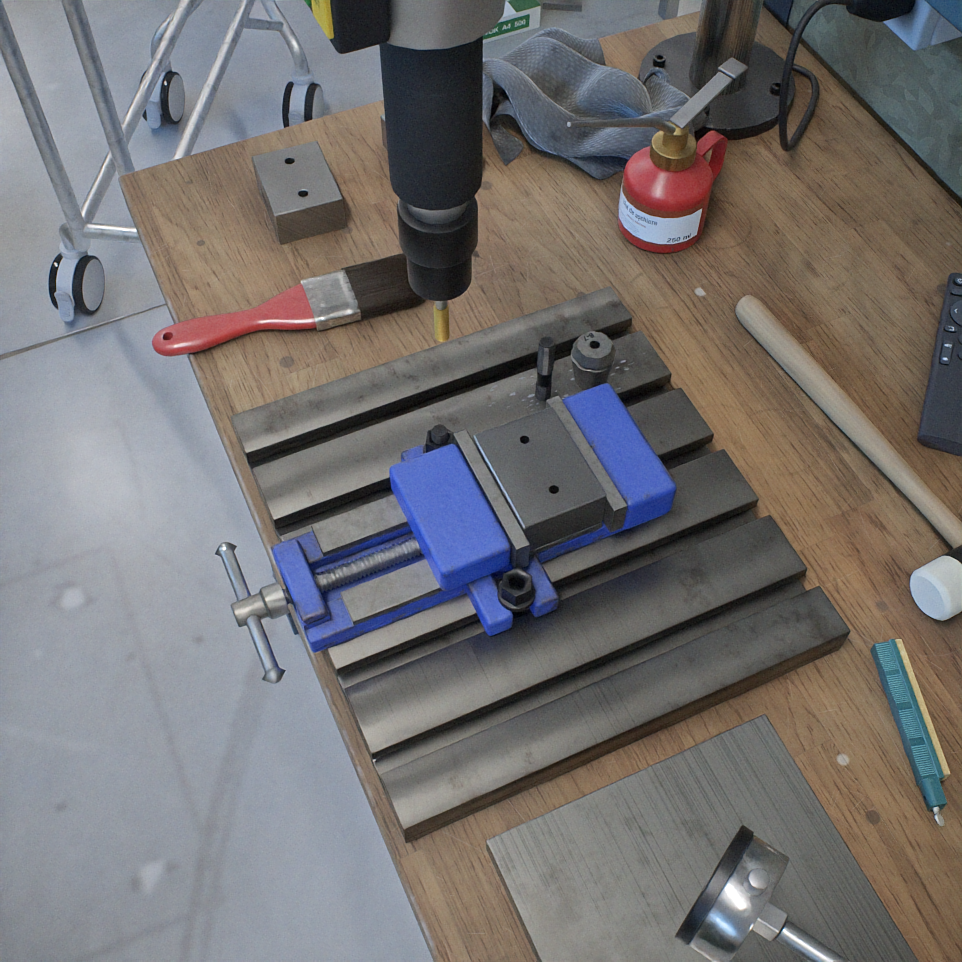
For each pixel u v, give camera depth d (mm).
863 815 721
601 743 720
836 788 731
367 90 2437
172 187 1041
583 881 654
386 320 951
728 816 675
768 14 1185
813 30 1153
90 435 1935
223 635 1729
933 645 786
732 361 926
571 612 769
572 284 973
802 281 975
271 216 998
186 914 1503
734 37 1037
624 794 682
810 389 890
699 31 1056
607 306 921
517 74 1050
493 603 753
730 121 1069
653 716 728
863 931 638
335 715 762
